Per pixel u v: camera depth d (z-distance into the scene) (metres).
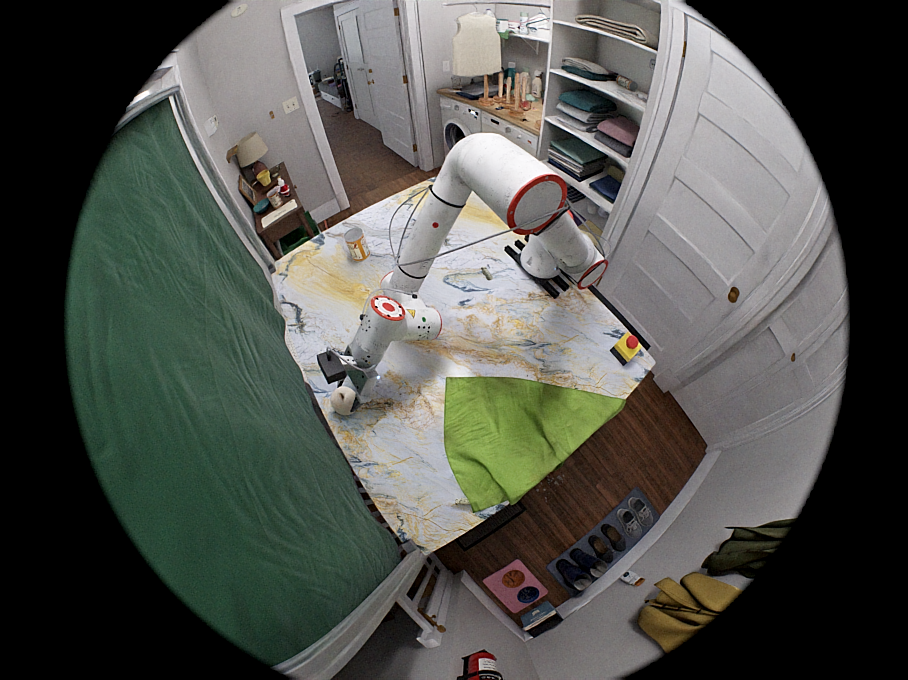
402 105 2.284
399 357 0.863
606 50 1.033
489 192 0.424
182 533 0.115
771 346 0.772
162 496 0.121
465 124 2.179
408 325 0.647
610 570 1.078
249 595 0.125
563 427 0.739
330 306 0.962
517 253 1.010
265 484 0.319
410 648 0.480
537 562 1.204
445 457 0.720
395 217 1.161
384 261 1.045
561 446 0.711
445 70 1.970
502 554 1.249
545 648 0.663
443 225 0.591
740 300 0.883
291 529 0.303
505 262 1.018
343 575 0.302
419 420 0.771
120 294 0.168
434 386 0.817
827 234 0.243
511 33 1.477
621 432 1.541
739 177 0.627
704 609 0.208
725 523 0.643
